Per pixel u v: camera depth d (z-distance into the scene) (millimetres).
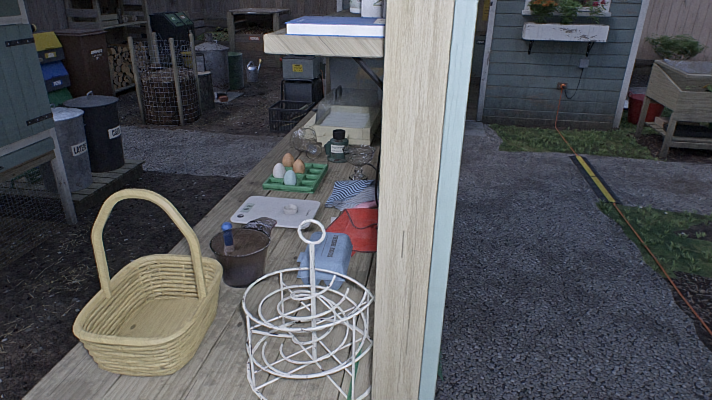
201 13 9118
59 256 2792
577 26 4808
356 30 521
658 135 5149
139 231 3077
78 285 2535
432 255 528
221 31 8881
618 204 3546
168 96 5089
